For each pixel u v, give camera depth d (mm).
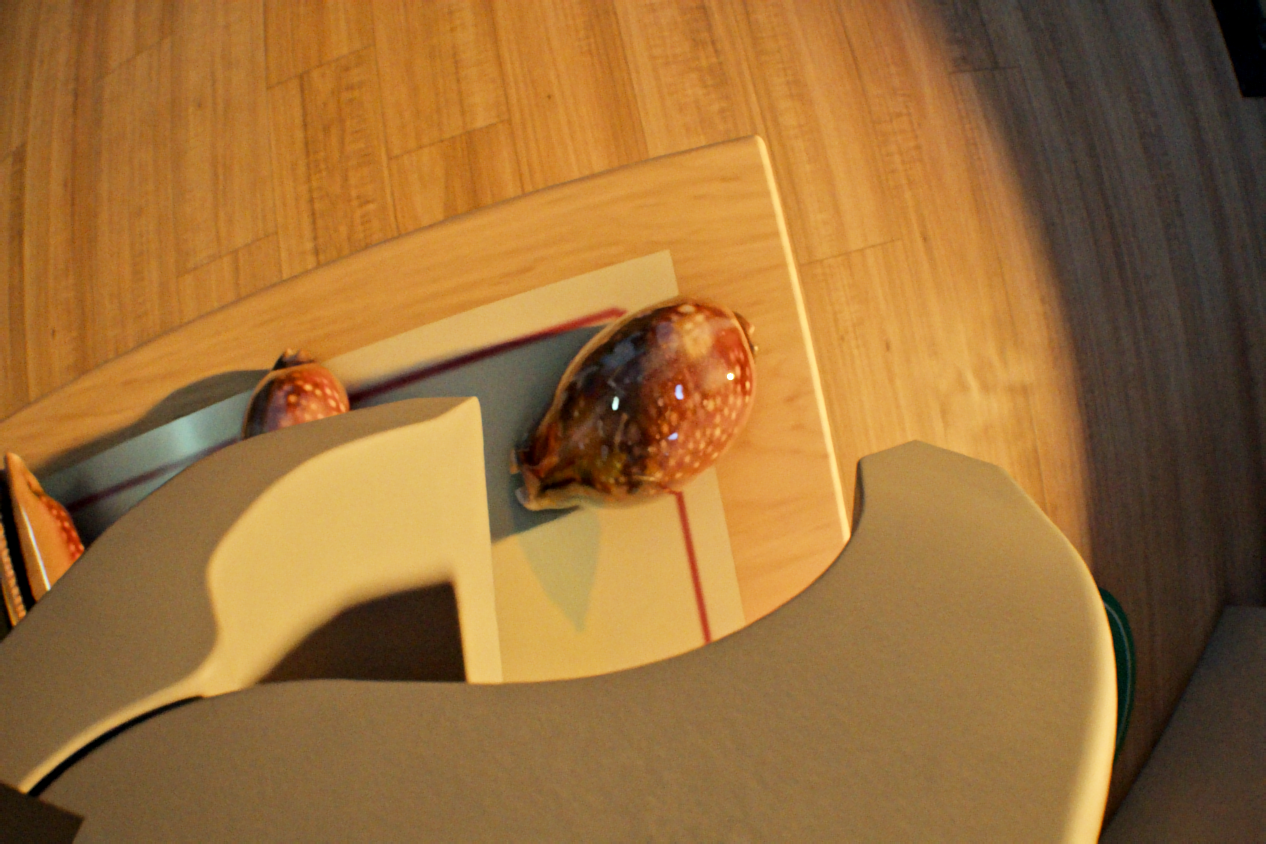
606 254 222
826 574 52
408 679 91
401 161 994
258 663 59
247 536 59
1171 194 1169
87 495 196
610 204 223
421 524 92
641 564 216
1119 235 1137
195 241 950
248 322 208
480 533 119
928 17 1113
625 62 1041
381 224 985
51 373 902
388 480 85
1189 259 1165
